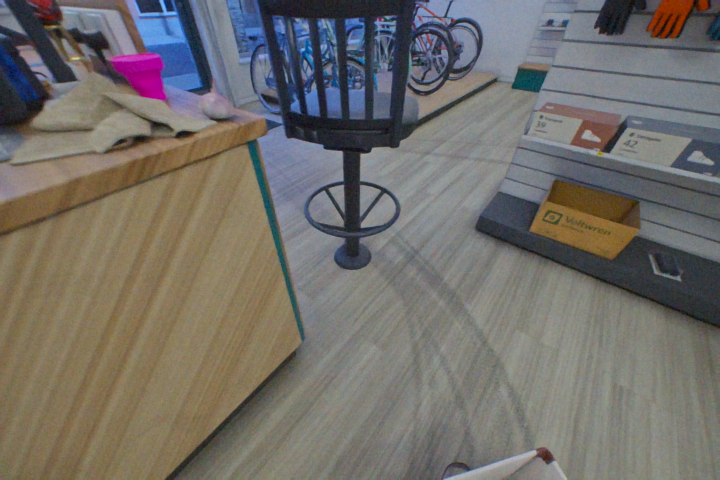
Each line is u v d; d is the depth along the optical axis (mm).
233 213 573
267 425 939
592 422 943
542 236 1481
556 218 1394
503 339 1169
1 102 462
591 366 1084
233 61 3341
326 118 846
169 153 422
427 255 1544
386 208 1882
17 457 449
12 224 325
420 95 3592
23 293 368
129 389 558
